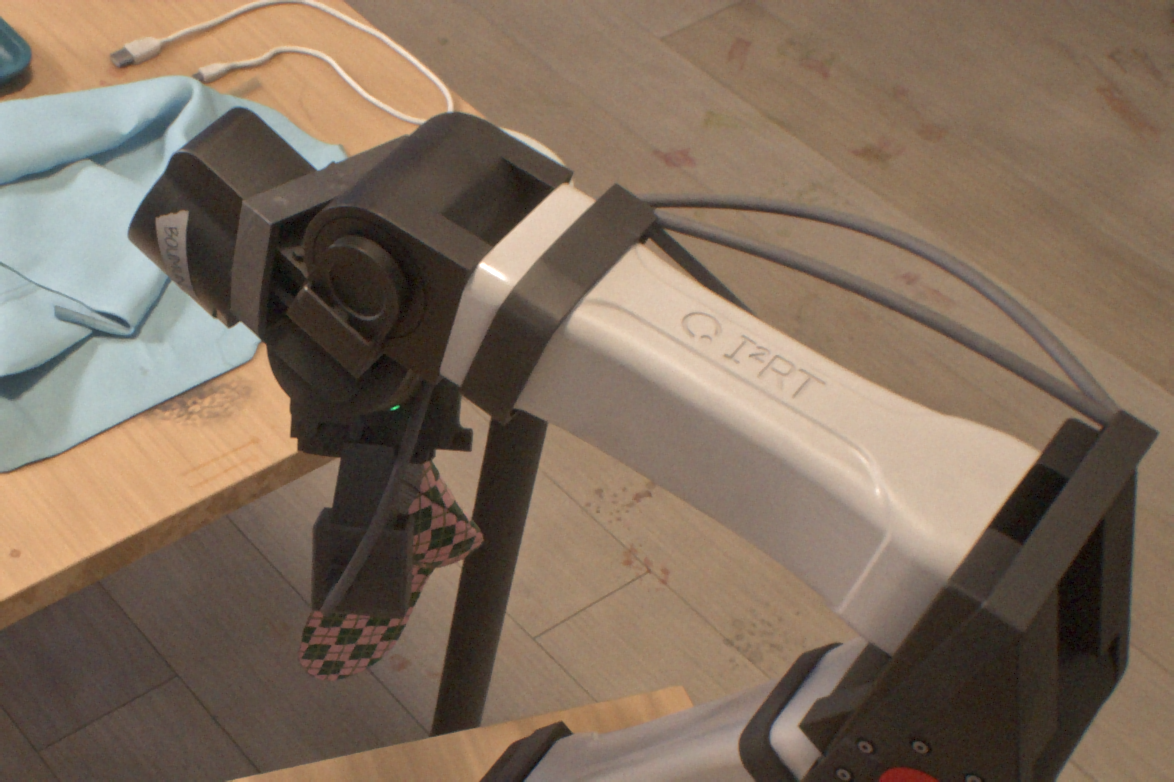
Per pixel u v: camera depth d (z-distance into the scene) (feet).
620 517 6.810
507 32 8.659
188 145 2.338
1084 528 1.934
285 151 2.368
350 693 6.259
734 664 6.404
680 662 6.399
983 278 2.253
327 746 6.120
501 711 6.237
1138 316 7.575
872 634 2.041
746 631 6.498
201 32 4.438
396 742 6.141
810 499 2.013
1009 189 8.051
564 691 6.301
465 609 4.849
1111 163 8.171
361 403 2.377
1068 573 2.058
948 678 1.952
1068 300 7.624
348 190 2.174
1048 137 8.275
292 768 3.411
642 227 2.147
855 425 2.009
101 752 6.069
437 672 6.329
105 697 6.209
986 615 1.874
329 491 6.834
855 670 2.269
